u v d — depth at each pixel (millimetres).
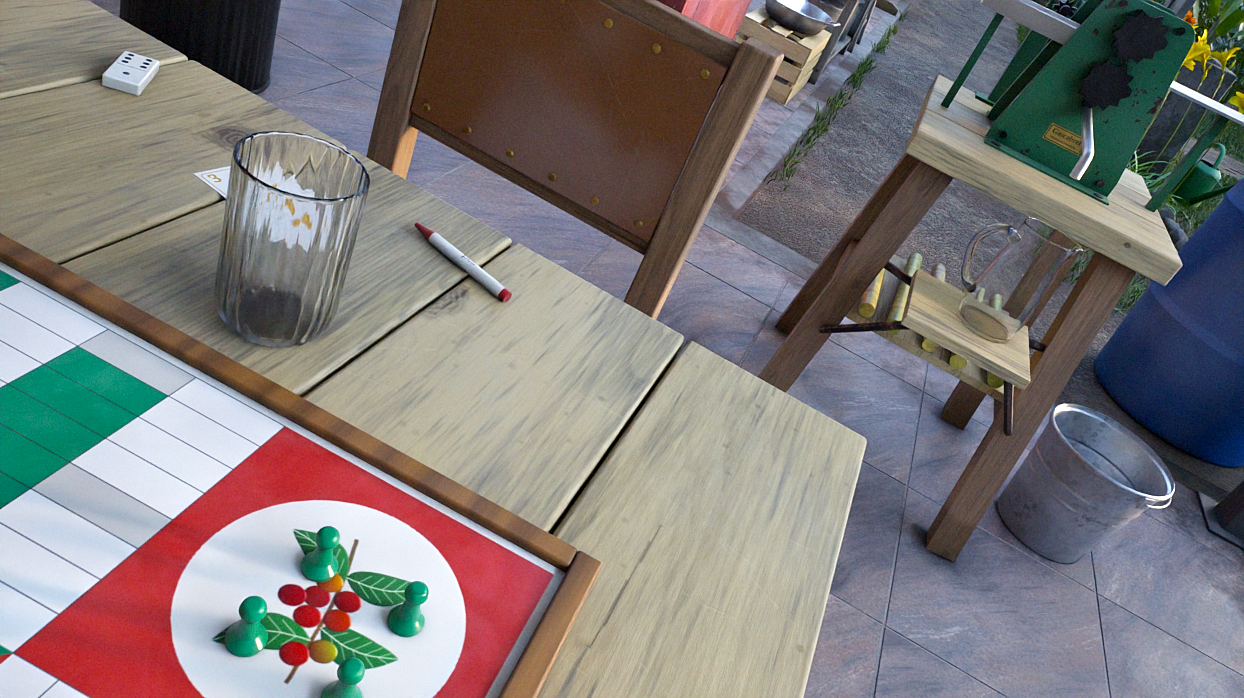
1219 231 2548
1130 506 1843
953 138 1566
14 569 336
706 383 622
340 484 423
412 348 534
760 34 3889
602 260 2277
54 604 331
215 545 374
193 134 627
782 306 2450
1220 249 2524
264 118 680
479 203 2270
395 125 1050
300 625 360
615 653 418
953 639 1657
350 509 414
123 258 502
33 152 546
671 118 931
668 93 921
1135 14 1497
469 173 2376
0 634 316
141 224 532
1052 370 1638
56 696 307
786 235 2845
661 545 483
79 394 408
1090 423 2045
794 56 3879
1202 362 2550
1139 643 1859
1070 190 1585
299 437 436
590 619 427
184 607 348
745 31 3906
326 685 345
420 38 991
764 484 558
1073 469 1859
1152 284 2757
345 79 2537
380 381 502
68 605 333
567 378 568
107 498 373
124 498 375
